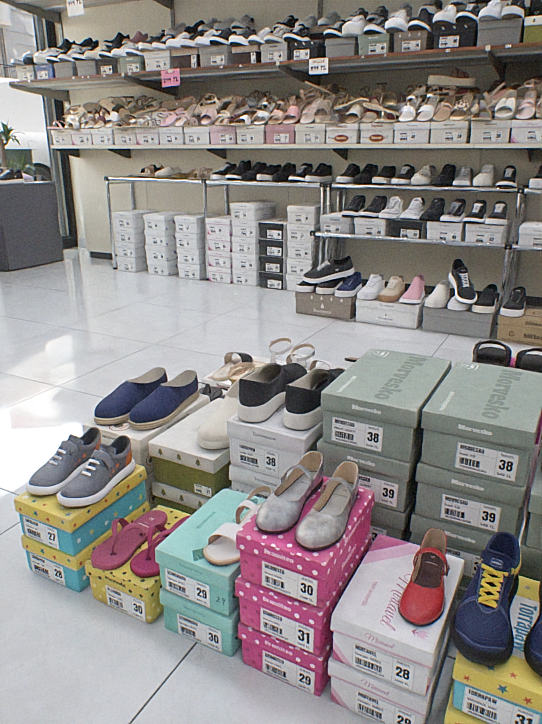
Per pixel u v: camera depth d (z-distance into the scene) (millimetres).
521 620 900
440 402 1063
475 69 3621
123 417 1474
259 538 940
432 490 1074
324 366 2095
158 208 4504
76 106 4404
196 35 3822
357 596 946
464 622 844
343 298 3137
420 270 3700
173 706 964
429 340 2831
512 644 833
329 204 3553
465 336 2894
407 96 3478
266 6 4106
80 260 4882
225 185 4139
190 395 1578
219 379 2015
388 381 1163
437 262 3636
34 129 8440
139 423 1425
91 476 1205
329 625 968
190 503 1372
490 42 3030
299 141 3564
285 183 3643
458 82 3220
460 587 1100
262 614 979
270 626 978
